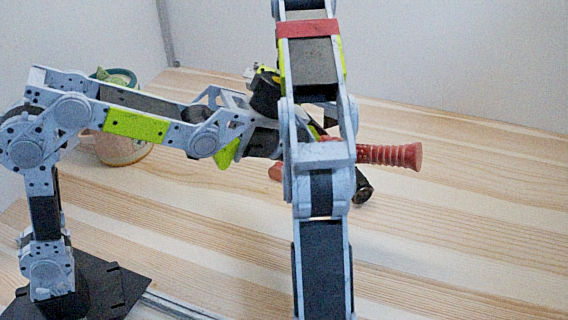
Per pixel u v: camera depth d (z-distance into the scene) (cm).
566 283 77.9
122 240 93.5
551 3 97.1
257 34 135.8
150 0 138.1
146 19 138.5
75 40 112.9
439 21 111.6
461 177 103.6
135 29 134.6
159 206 101.2
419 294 79.5
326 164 44.8
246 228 94.9
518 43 106.2
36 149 54.2
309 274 52.5
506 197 97.4
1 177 99.2
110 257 89.9
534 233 88.5
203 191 104.5
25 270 65.9
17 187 104.3
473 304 76.8
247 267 86.8
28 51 99.6
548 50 103.9
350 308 52.6
